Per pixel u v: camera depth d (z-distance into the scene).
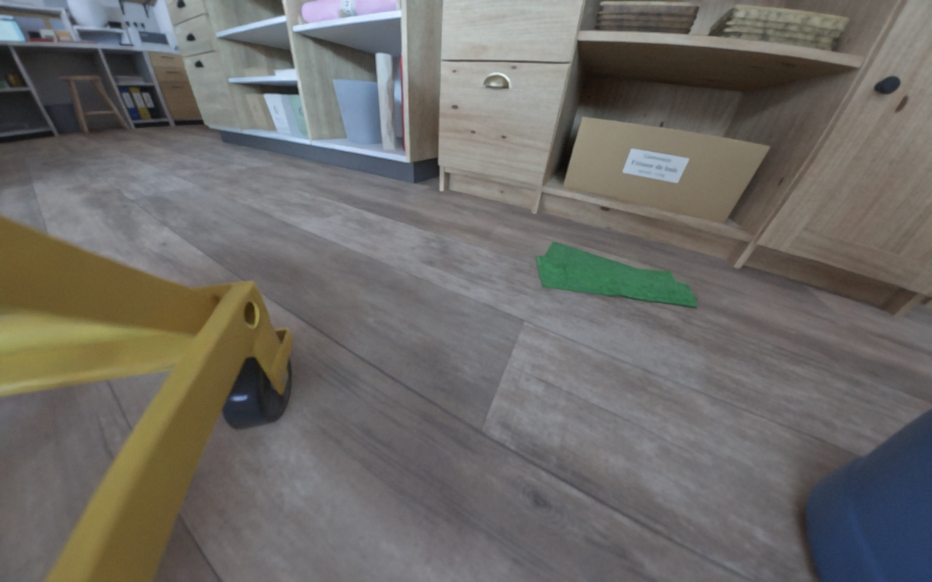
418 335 0.366
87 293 0.103
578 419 0.280
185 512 0.180
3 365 0.155
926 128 0.379
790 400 0.315
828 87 0.479
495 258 0.583
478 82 0.758
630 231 0.800
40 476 0.176
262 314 0.224
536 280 0.519
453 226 0.722
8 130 1.706
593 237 0.749
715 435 0.272
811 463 0.246
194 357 0.146
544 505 0.212
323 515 0.193
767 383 0.338
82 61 2.079
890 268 0.487
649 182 0.724
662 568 0.179
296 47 1.006
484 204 0.924
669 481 0.231
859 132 0.433
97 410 0.229
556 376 0.327
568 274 0.531
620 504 0.215
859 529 0.152
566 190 0.819
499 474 0.229
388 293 0.441
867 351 0.411
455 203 0.903
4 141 1.608
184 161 1.169
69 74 2.031
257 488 0.201
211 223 0.613
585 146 0.760
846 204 0.493
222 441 0.226
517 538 0.192
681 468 0.241
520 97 0.723
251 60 1.388
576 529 0.199
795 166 0.535
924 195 0.417
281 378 0.239
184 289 0.165
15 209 0.604
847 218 0.502
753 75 0.634
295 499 0.199
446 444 0.248
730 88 0.828
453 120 0.851
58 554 0.143
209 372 0.149
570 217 0.873
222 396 0.158
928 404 0.312
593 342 0.384
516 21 0.642
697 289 0.547
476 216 0.808
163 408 0.119
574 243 0.698
